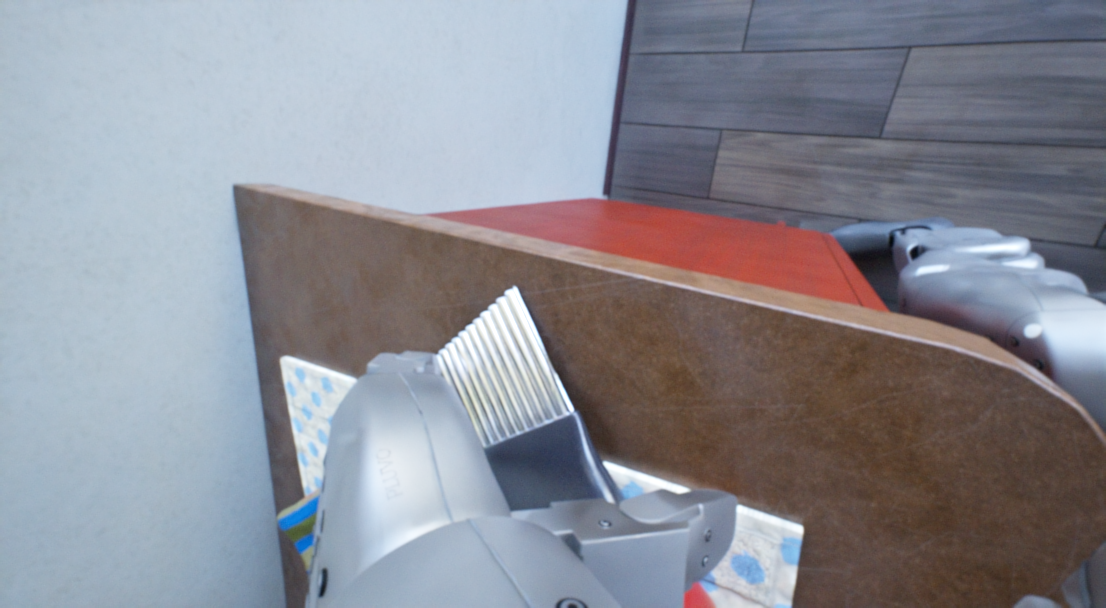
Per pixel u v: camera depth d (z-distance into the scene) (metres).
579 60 0.800
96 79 0.274
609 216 0.695
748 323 0.174
